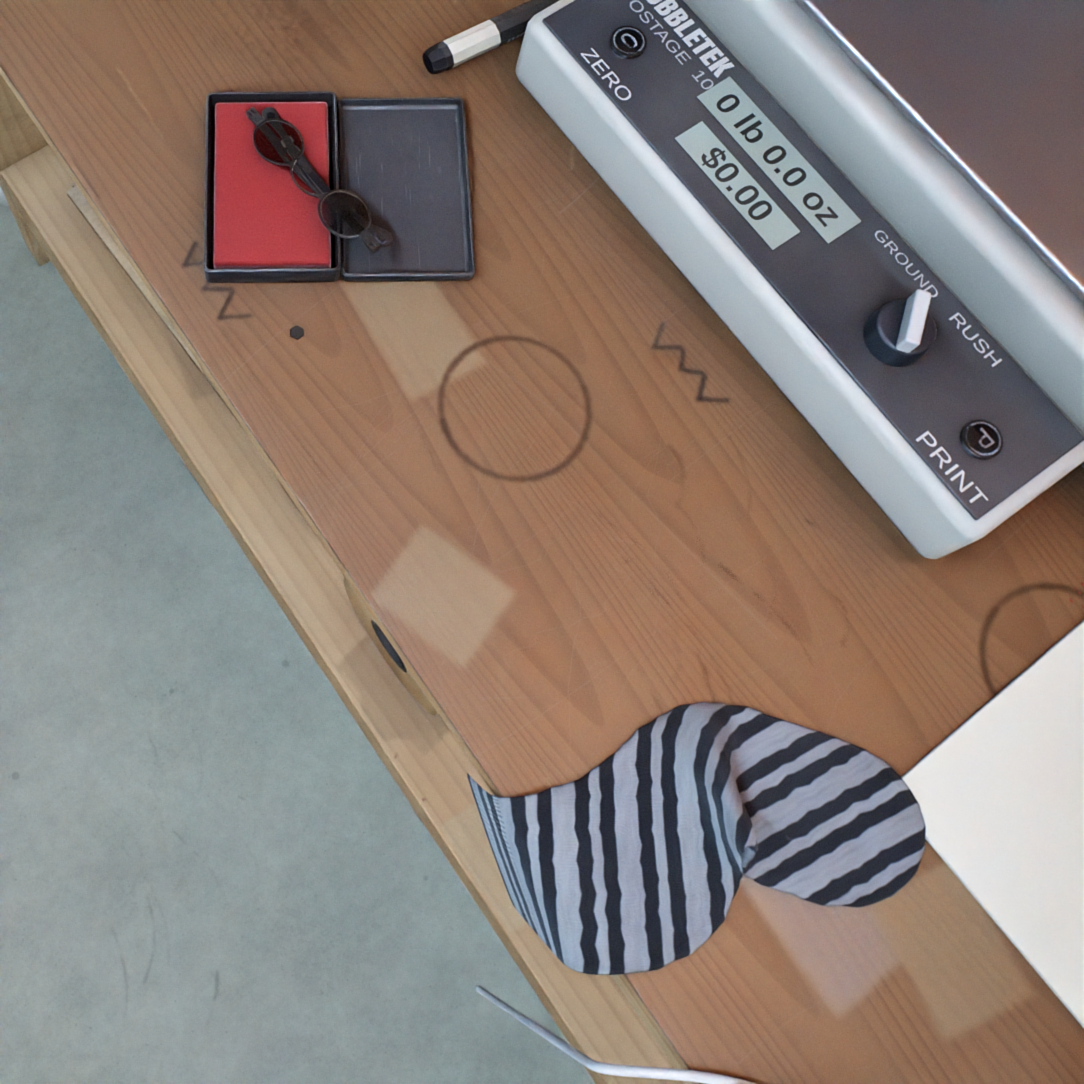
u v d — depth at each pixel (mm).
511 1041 1377
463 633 632
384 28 754
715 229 641
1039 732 614
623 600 638
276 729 1488
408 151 722
